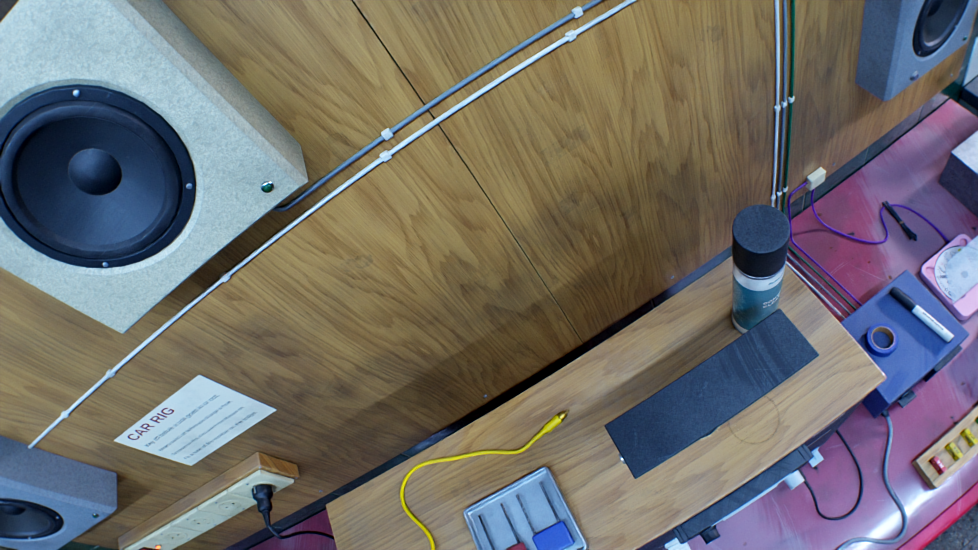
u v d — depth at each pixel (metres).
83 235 0.352
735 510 0.522
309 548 1.069
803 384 0.505
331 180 0.492
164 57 0.287
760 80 0.616
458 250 0.635
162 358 0.564
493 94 0.493
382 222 0.557
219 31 0.349
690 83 0.576
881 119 0.812
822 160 0.826
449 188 0.559
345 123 0.454
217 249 0.412
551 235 0.682
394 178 0.521
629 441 0.389
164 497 0.790
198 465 0.756
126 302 0.407
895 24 0.546
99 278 0.378
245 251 0.509
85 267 0.368
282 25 0.367
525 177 0.590
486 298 0.726
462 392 0.896
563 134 0.564
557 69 0.498
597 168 0.624
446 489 0.626
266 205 0.402
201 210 0.379
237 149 0.357
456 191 0.566
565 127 0.558
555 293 0.785
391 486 0.659
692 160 0.683
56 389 0.523
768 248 0.407
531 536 0.551
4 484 0.502
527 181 0.596
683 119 0.617
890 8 0.537
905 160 0.908
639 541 0.502
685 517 0.495
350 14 0.383
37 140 0.286
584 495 0.553
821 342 0.516
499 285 0.717
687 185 0.720
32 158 0.294
